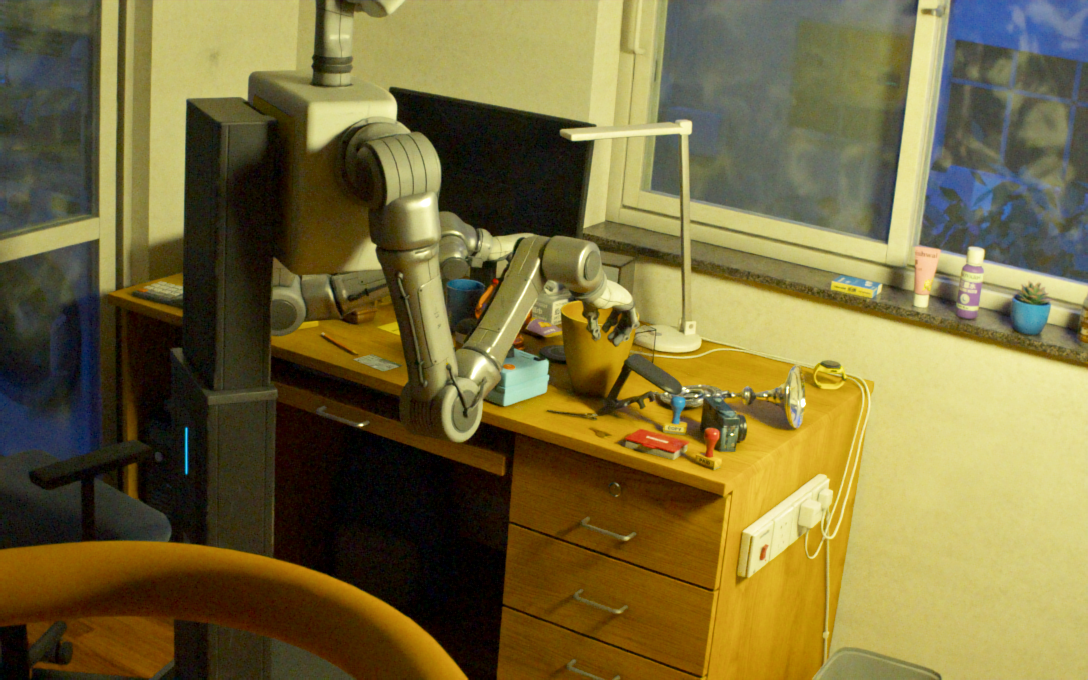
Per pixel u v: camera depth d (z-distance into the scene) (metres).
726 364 3.286
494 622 3.724
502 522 3.895
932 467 3.237
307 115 2.351
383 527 3.674
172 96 3.598
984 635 3.250
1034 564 3.154
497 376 2.546
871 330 3.248
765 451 2.840
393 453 3.630
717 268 3.381
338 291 2.929
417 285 2.368
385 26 3.757
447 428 2.439
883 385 3.259
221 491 2.521
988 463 3.166
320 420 3.745
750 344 3.411
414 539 3.650
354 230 2.441
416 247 2.330
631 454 2.784
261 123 2.376
